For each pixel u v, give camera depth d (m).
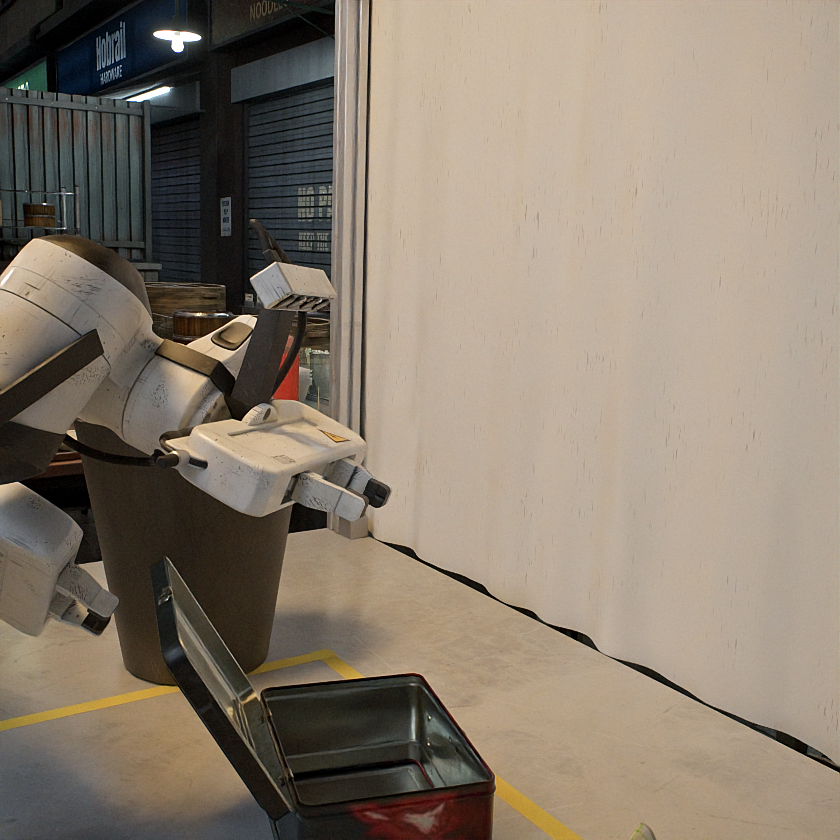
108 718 1.026
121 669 1.142
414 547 1.618
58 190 6.383
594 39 1.185
